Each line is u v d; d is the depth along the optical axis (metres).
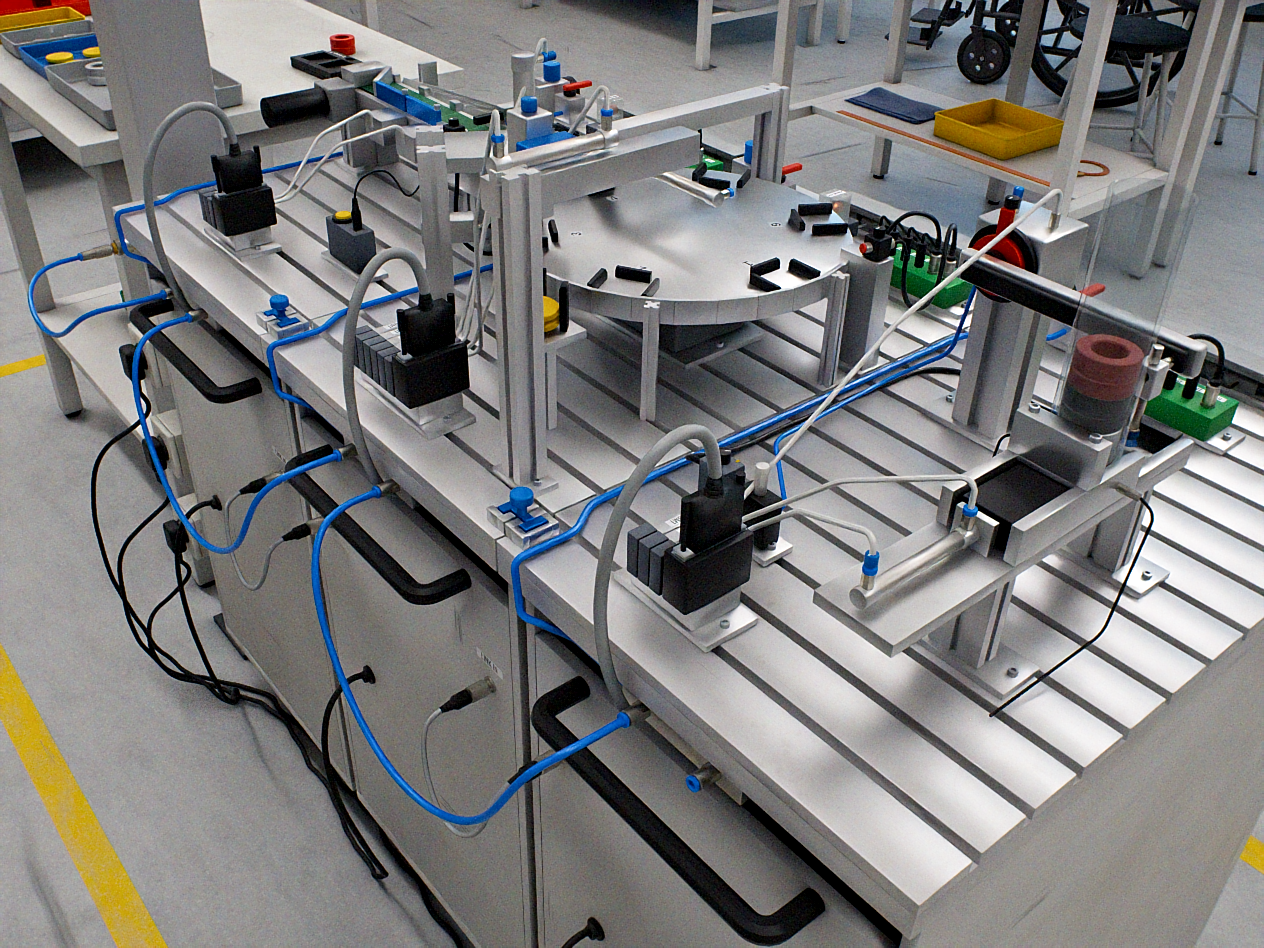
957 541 0.704
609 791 0.811
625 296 0.977
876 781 0.714
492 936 1.291
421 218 1.069
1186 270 3.214
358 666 1.327
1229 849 1.210
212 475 1.533
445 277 1.070
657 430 1.014
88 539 2.164
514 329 0.854
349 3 5.451
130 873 1.577
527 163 0.817
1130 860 0.935
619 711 0.811
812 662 0.784
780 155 1.280
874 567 0.653
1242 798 1.125
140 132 1.447
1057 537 0.732
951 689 0.766
